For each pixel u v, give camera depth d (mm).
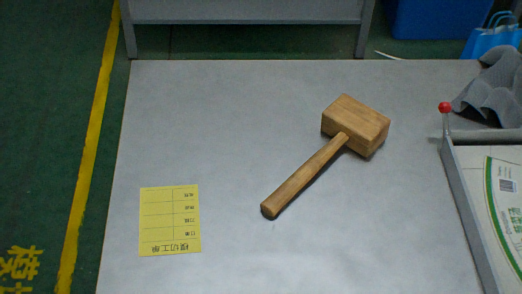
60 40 2814
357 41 2708
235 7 2649
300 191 1125
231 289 985
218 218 1079
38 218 2139
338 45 2846
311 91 1311
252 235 1056
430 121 1259
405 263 1027
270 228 1067
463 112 1280
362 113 1184
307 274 1007
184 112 1256
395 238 1060
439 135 1232
